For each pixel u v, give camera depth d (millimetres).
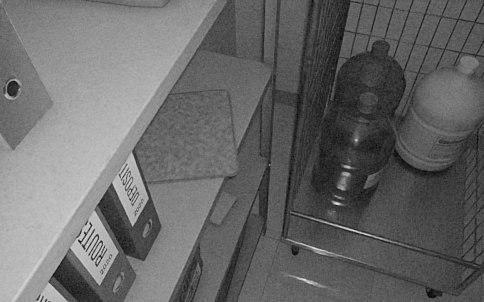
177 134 964
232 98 1035
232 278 1587
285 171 2027
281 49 2019
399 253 1577
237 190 1349
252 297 1663
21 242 369
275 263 1746
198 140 951
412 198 1719
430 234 1620
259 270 1729
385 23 1735
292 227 1654
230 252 1220
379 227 1644
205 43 1691
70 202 392
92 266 599
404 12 1672
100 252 611
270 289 1680
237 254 1594
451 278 1514
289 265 1739
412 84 1915
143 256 772
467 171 1998
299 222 1667
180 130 971
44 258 362
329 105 2049
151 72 499
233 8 1910
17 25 564
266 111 1256
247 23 1971
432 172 1794
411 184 1761
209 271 1187
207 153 928
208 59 1127
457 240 1602
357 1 1704
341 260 1602
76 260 554
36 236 372
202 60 1125
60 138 441
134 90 482
